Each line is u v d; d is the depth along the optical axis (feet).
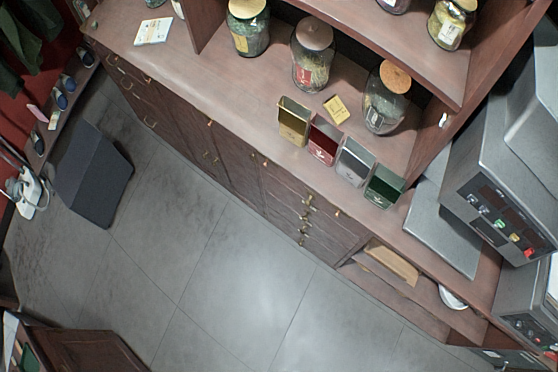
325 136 2.463
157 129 5.250
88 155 4.197
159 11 3.295
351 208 2.682
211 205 5.574
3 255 4.993
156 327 4.942
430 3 1.825
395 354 4.934
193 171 5.739
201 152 4.538
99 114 6.072
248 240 5.427
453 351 4.916
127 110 6.092
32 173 5.412
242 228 5.480
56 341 2.760
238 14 2.610
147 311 5.008
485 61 1.360
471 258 2.503
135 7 3.339
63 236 5.275
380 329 5.057
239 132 2.847
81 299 4.954
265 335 5.004
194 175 5.718
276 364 4.876
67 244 5.235
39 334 2.485
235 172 4.193
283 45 3.130
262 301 5.157
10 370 1.994
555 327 1.644
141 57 3.095
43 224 5.312
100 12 3.360
